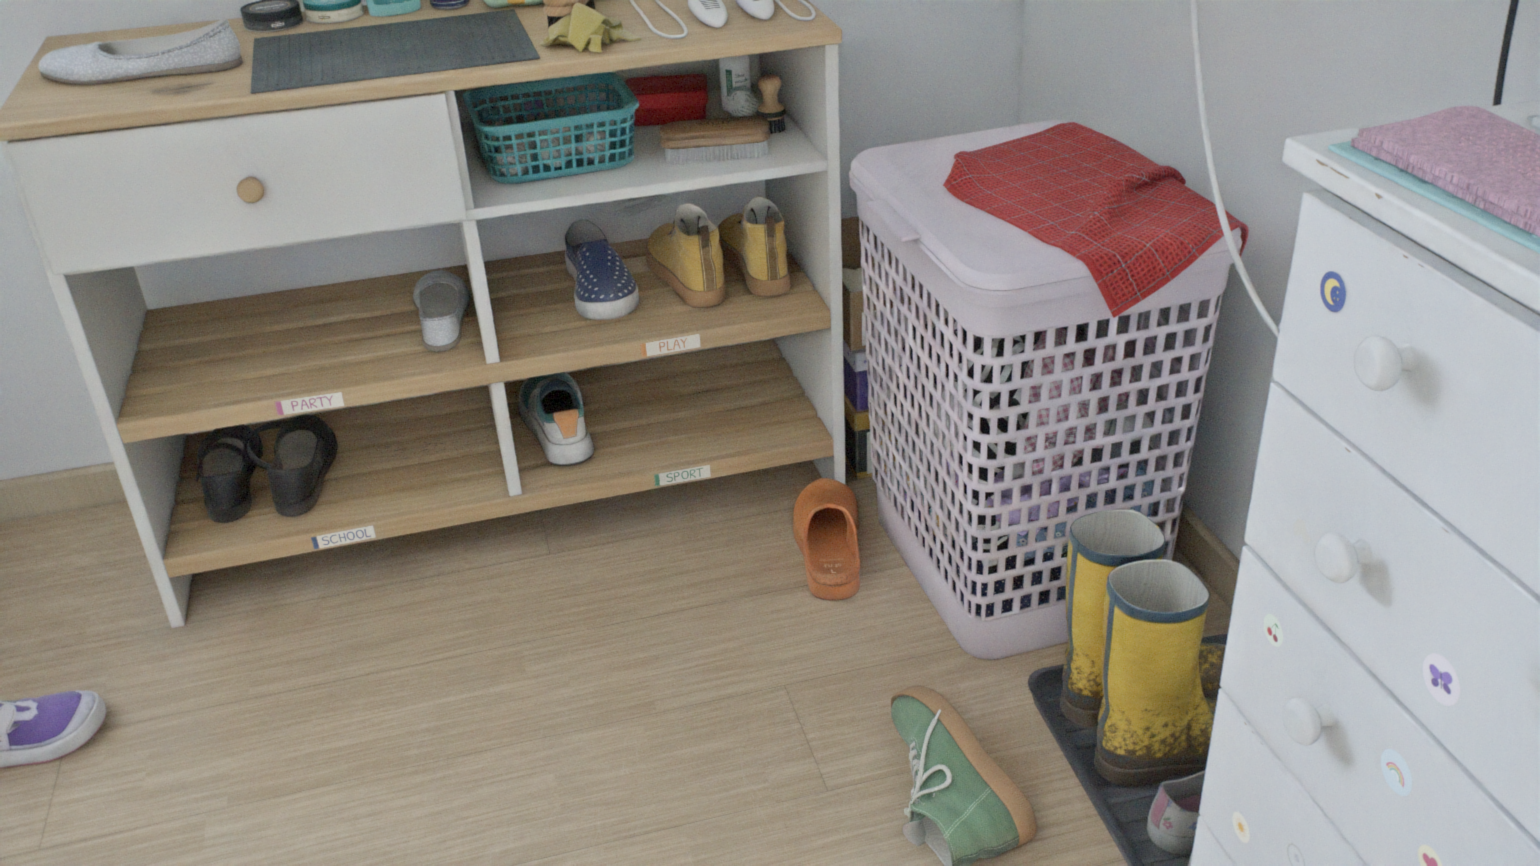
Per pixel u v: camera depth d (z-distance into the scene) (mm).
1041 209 1633
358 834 1627
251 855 1609
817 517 2088
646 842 1596
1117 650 1525
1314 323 929
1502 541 793
